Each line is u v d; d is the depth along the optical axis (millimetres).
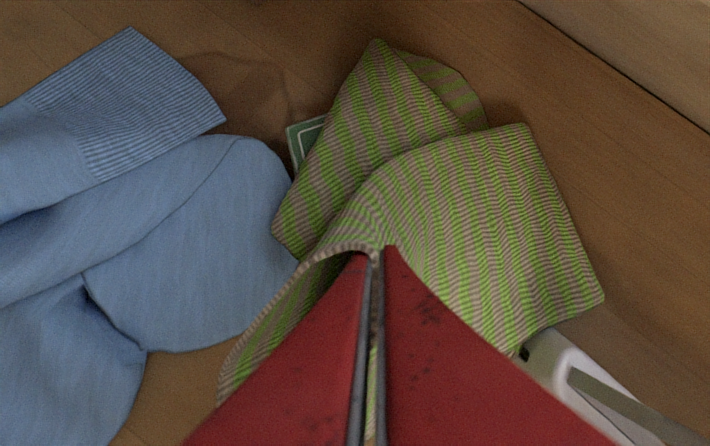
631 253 217
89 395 128
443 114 202
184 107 183
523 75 255
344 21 238
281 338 130
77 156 149
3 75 176
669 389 189
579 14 272
